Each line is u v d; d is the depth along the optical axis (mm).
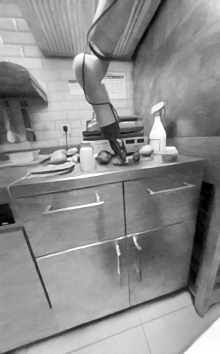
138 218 439
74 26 613
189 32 446
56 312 478
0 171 532
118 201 402
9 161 791
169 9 521
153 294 582
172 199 449
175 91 549
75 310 498
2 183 349
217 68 372
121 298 539
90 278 468
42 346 553
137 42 765
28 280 410
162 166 397
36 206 348
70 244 407
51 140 960
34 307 447
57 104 903
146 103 811
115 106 992
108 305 533
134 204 419
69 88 891
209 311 614
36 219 359
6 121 807
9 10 725
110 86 944
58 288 447
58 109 914
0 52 765
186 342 530
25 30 763
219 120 386
